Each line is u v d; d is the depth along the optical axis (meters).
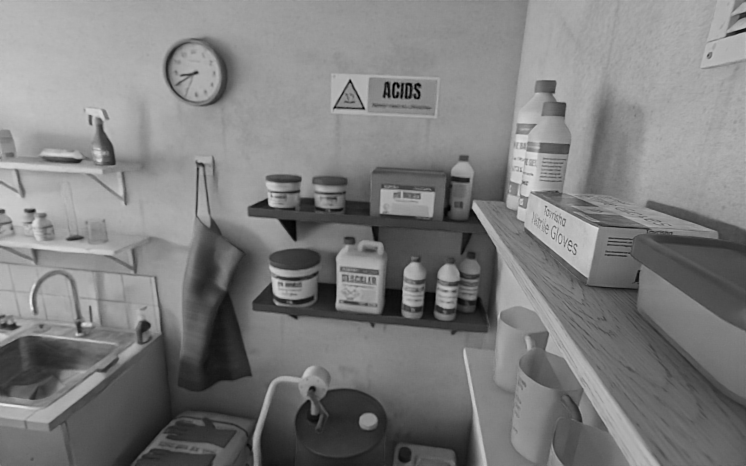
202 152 1.611
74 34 1.539
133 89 1.572
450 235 1.589
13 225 1.796
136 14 1.492
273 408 1.923
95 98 1.599
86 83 1.587
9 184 1.751
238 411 1.952
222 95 1.539
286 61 1.478
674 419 0.210
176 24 1.486
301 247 1.675
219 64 1.465
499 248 0.551
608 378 0.243
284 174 1.486
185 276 1.636
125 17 1.500
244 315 1.797
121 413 1.634
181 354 1.739
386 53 1.432
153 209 1.705
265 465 2.029
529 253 0.489
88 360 1.797
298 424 1.565
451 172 1.460
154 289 1.806
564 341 0.298
